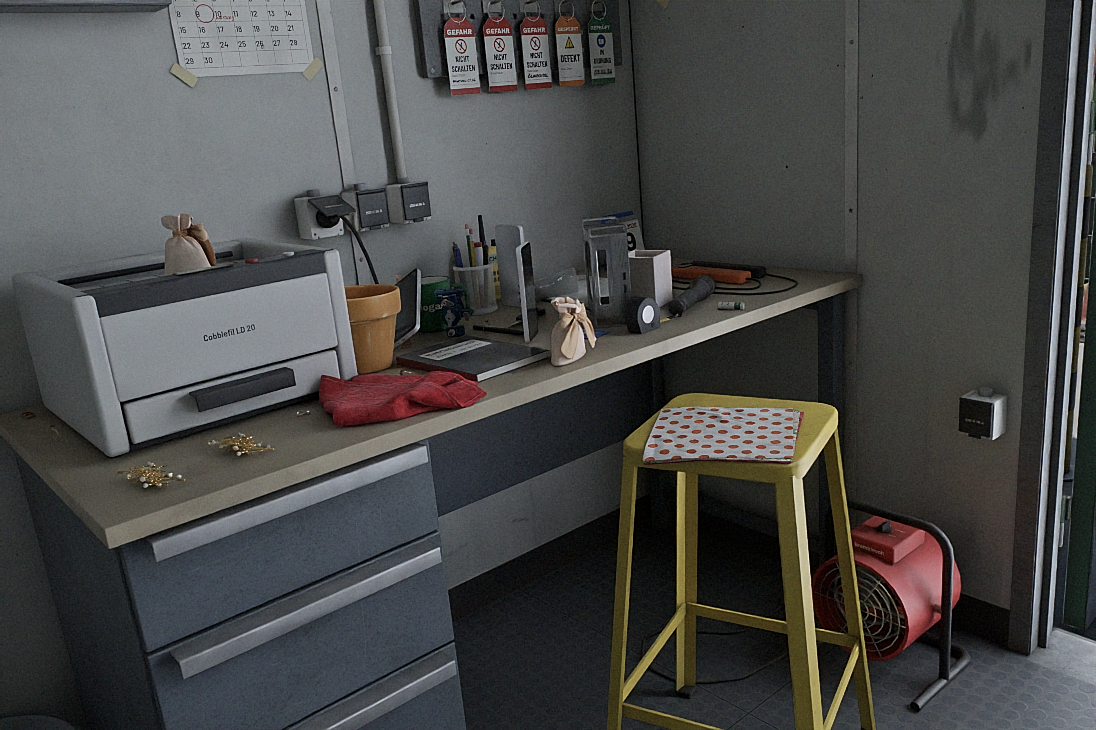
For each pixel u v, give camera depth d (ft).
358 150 5.882
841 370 6.402
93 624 4.205
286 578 3.819
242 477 3.574
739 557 7.572
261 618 3.712
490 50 6.281
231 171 5.372
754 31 6.412
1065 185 5.180
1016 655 6.003
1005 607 6.045
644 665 5.123
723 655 6.285
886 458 6.453
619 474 7.990
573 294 6.323
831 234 6.344
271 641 3.819
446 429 4.118
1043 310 5.377
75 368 3.910
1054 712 5.451
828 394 6.417
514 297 6.175
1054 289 5.311
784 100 6.366
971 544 6.118
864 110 5.934
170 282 3.912
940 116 5.569
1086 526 5.932
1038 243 5.305
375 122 5.930
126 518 3.286
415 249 6.276
